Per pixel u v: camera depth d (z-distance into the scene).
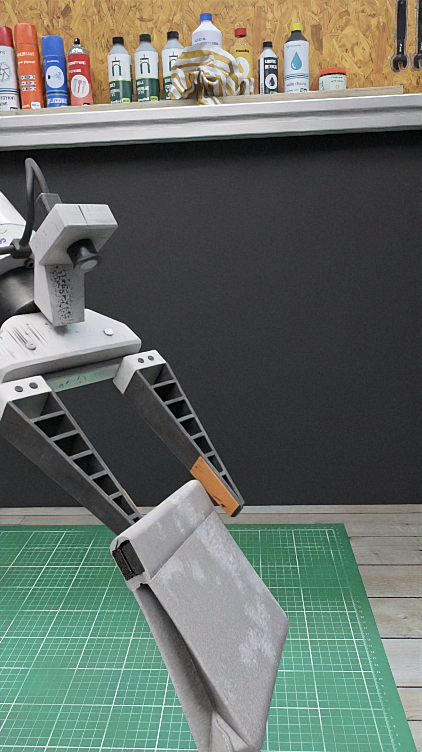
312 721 0.567
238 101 1.639
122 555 0.236
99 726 0.571
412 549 0.857
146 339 0.952
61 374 0.351
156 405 0.366
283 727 0.561
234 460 0.992
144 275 0.927
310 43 1.749
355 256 0.901
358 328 0.927
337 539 0.888
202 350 0.950
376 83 1.758
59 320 0.352
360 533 0.907
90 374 0.366
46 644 0.687
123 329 0.390
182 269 0.921
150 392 0.367
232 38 1.765
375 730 0.554
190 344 0.949
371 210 0.883
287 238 0.900
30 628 0.716
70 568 0.840
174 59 1.693
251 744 0.224
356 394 0.952
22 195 0.909
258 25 1.750
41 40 1.747
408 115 0.813
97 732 0.564
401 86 1.592
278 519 0.960
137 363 0.378
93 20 1.788
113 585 0.796
